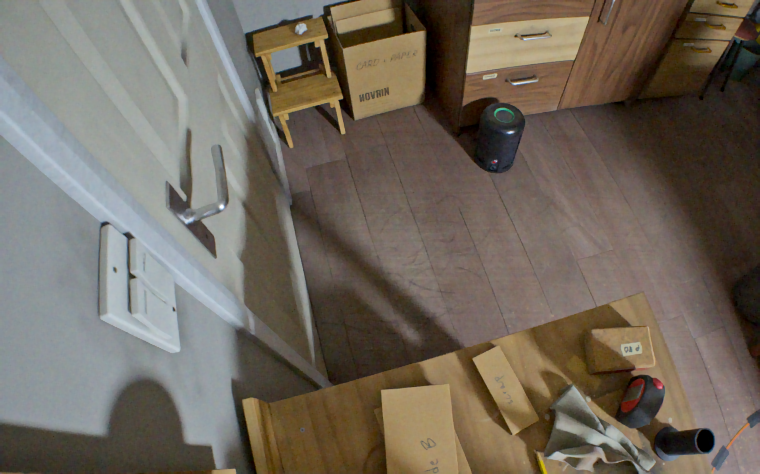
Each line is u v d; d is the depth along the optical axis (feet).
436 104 6.100
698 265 4.974
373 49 4.914
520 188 5.508
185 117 2.011
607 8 3.899
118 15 1.306
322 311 5.131
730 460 4.128
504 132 4.817
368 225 5.467
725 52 5.015
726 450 4.168
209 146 2.341
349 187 5.685
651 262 5.038
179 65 2.017
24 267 0.690
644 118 5.845
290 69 5.987
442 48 5.073
